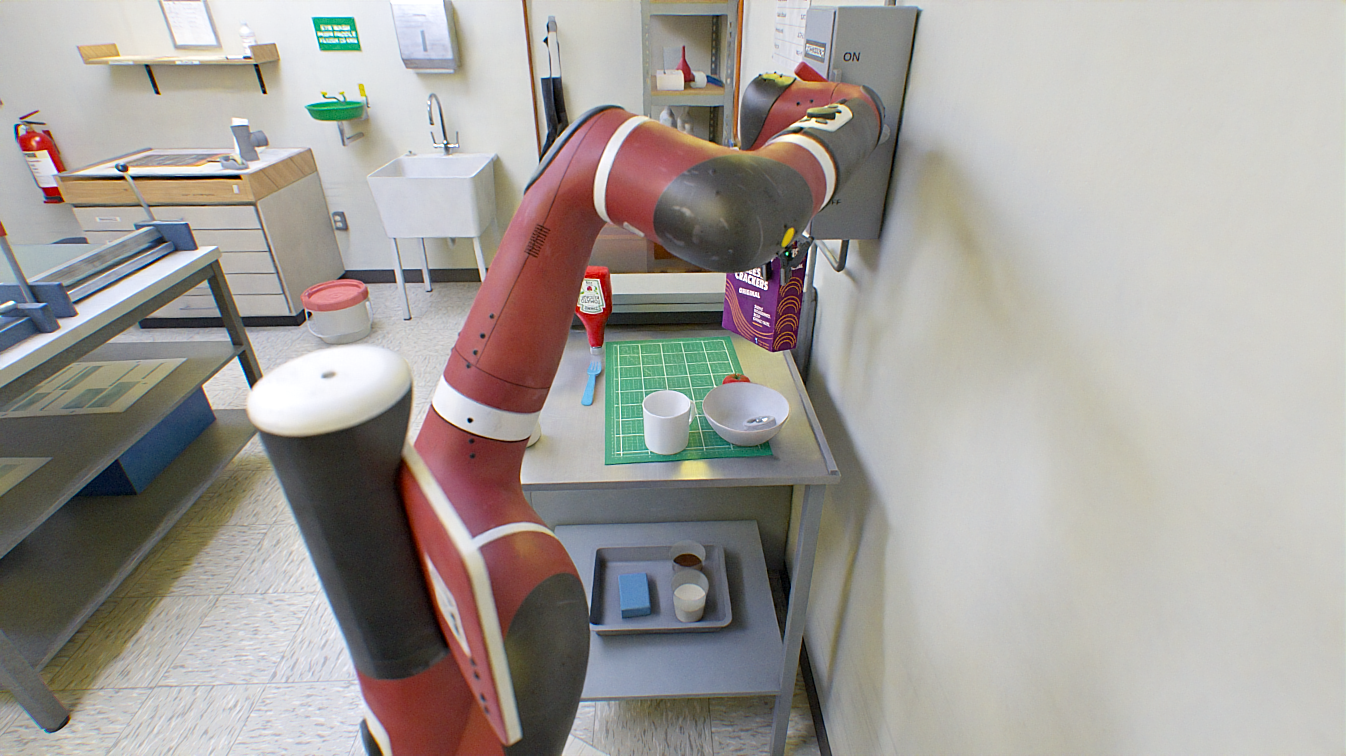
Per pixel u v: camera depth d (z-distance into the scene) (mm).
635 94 3639
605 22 3450
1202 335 452
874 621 1153
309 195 3689
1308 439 380
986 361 747
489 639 320
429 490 336
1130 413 522
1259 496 411
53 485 1662
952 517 840
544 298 585
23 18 3339
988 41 730
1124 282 526
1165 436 486
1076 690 596
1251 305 414
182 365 2213
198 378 2136
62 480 1680
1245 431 420
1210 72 442
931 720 917
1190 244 461
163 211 3193
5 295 1665
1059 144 606
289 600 1953
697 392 1283
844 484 1323
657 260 1863
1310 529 379
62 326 1656
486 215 3558
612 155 540
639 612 1550
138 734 1595
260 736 1591
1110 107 538
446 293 4017
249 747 1567
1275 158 397
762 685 1405
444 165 3676
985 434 752
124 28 3379
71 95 3531
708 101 2905
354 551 357
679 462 1091
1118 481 537
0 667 1470
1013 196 685
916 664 967
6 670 1476
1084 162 572
